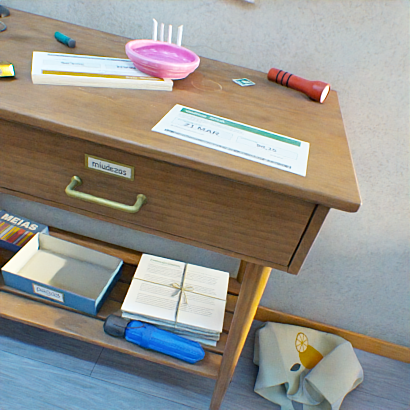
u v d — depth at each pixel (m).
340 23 0.697
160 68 0.576
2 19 0.727
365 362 1.206
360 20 0.688
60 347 1.058
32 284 0.892
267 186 0.453
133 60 0.588
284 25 0.718
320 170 0.487
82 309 0.903
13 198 1.156
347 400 1.094
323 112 0.655
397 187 0.874
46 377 0.988
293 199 0.482
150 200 0.531
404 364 1.228
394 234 0.953
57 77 0.534
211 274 0.998
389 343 1.196
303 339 1.154
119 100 0.539
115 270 0.952
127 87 0.578
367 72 0.738
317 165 0.496
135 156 0.491
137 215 0.554
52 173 0.538
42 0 0.781
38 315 0.880
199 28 0.752
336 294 1.123
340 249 1.017
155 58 0.648
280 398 1.054
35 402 0.936
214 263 1.149
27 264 0.986
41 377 0.986
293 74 0.704
